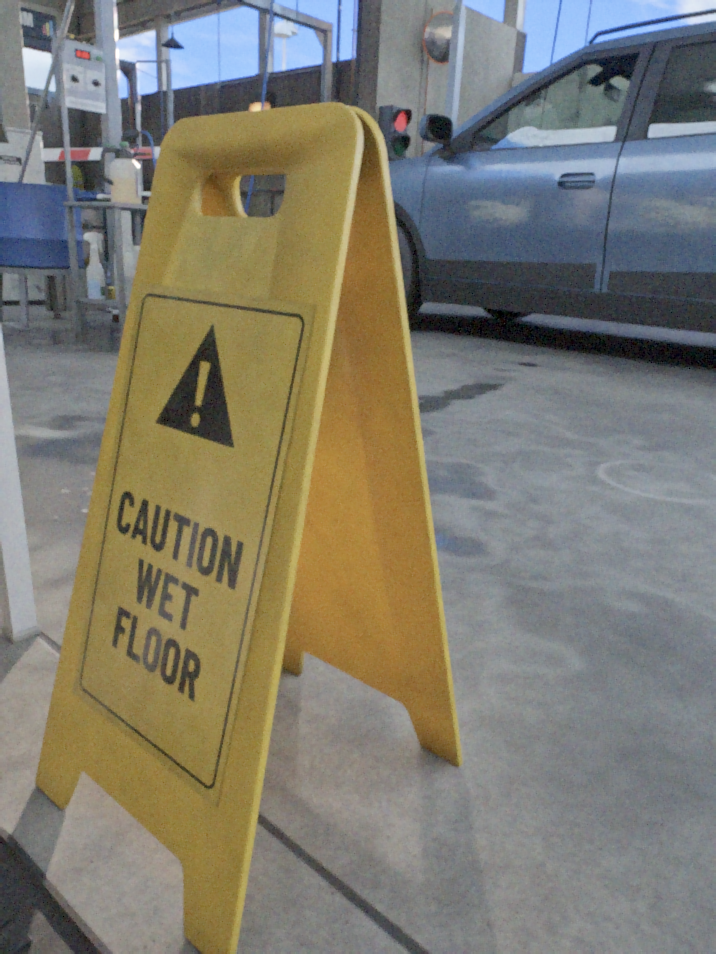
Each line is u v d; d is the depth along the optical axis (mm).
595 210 3387
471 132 3828
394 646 706
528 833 650
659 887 601
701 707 848
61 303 4572
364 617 717
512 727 794
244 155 515
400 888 587
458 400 2505
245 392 507
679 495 1612
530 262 3688
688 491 1644
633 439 2092
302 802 672
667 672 916
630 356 3875
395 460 588
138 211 3632
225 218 526
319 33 7404
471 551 1253
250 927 547
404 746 754
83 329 3790
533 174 3564
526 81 3653
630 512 1488
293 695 829
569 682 883
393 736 769
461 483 1615
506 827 655
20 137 4529
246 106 12163
